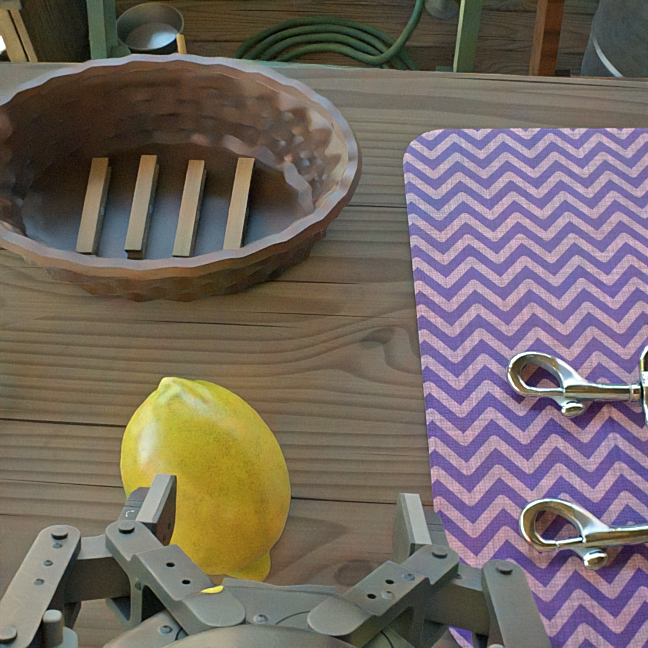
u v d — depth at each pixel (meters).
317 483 0.419
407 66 1.581
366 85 0.556
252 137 0.507
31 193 0.497
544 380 0.444
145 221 0.478
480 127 0.537
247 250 0.413
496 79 0.559
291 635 0.152
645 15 1.280
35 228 0.488
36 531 0.407
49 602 0.196
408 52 1.610
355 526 0.408
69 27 1.472
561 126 0.537
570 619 0.383
